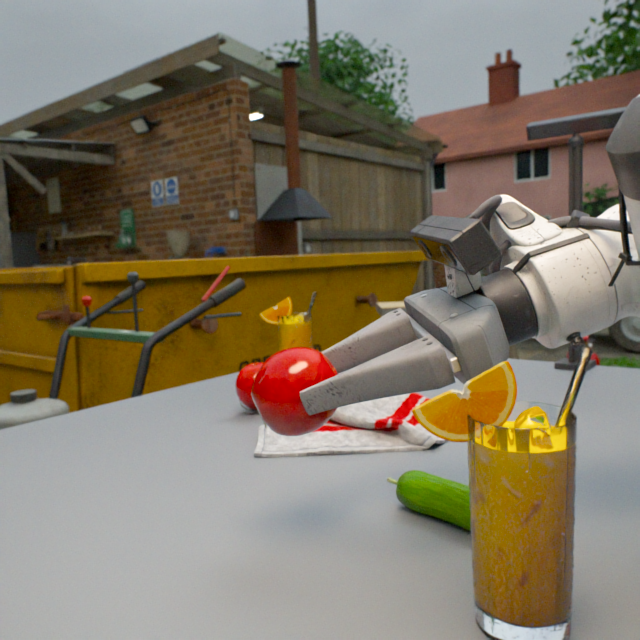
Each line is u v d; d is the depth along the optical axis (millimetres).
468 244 385
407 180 7831
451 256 405
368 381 409
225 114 5221
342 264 3040
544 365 1129
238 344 2610
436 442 674
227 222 5362
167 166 5824
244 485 591
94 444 751
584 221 432
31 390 1531
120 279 2027
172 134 5719
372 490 564
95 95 6188
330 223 6538
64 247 7294
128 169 6249
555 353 5393
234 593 399
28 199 7754
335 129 7747
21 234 7523
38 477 640
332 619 366
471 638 342
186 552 459
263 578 417
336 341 3204
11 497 587
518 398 888
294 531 486
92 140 6626
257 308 2669
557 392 914
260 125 5625
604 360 4957
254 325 2672
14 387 2346
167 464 664
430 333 454
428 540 461
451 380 391
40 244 7494
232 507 540
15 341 2293
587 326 431
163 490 588
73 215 7071
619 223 406
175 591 405
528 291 431
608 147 367
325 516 512
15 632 367
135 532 498
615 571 406
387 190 7447
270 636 352
